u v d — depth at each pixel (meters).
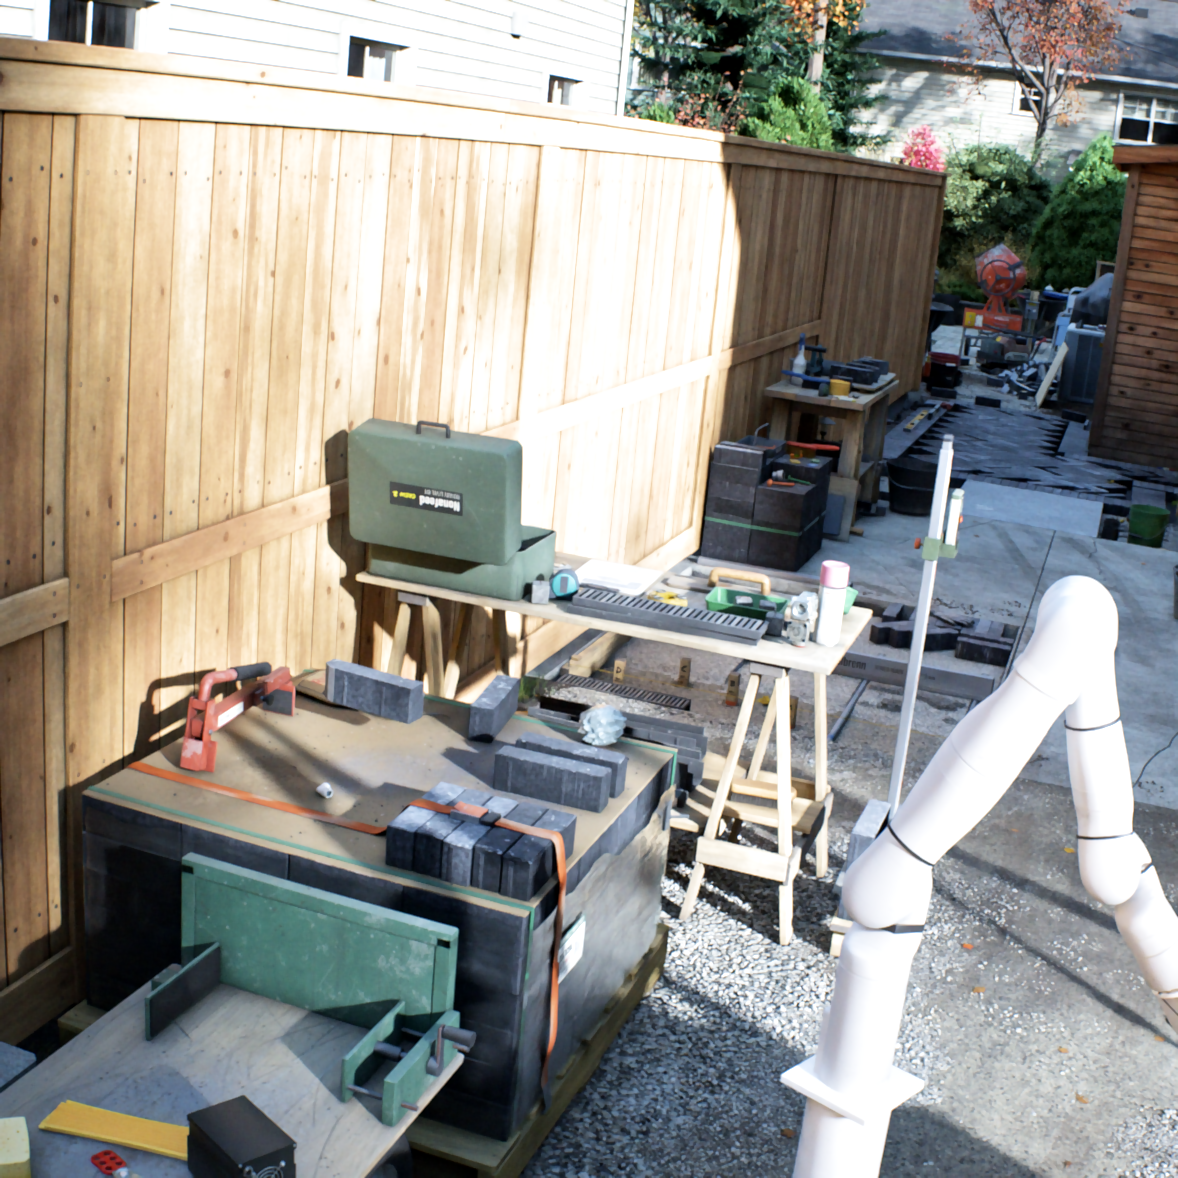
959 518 4.207
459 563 4.118
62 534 3.086
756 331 8.337
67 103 2.822
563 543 5.992
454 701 3.815
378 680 3.429
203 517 3.577
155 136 3.128
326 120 3.734
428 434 3.943
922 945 4.128
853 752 5.471
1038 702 1.750
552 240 5.331
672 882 4.358
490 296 4.916
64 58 2.766
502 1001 2.855
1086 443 12.823
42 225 2.852
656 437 6.915
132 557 3.305
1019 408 14.476
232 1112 2.271
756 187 7.819
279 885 2.722
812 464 7.956
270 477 3.836
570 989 3.161
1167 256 11.740
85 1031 2.609
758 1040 3.609
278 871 2.962
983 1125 3.324
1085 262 23.194
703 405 7.569
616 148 5.719
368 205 4.054
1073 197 23.366
